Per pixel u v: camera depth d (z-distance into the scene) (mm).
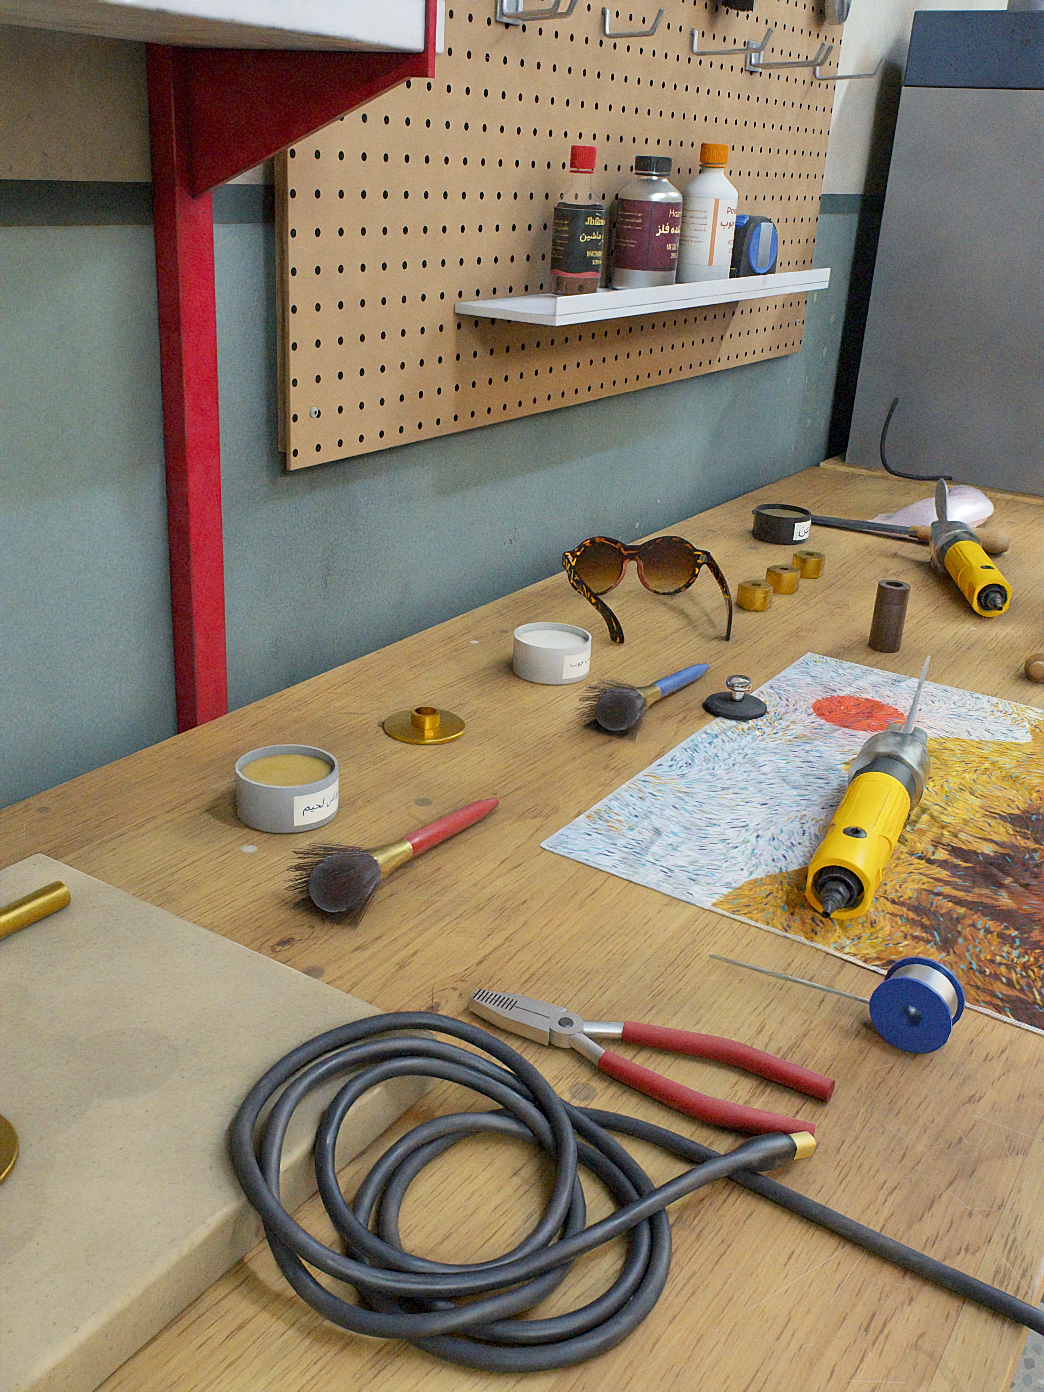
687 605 1283
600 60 1189
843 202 1824
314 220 933
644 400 1471
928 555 1500
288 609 1047
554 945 720
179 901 740
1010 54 1682
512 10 1059
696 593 1321
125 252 830
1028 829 879
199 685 951
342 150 939
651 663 1131
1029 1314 497
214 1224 486
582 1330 482
